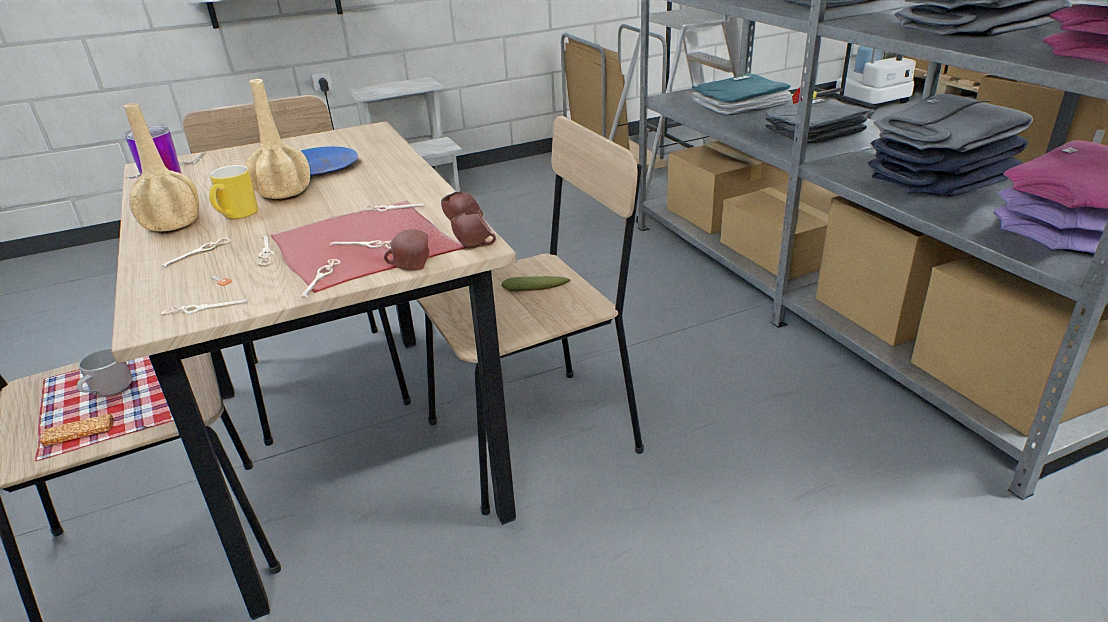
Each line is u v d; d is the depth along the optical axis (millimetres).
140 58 3158
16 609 1709
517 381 2341
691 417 2151
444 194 1718
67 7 2984
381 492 1956
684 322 2584
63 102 3118
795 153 2235
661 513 1846
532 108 3987
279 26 3315
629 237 1715
